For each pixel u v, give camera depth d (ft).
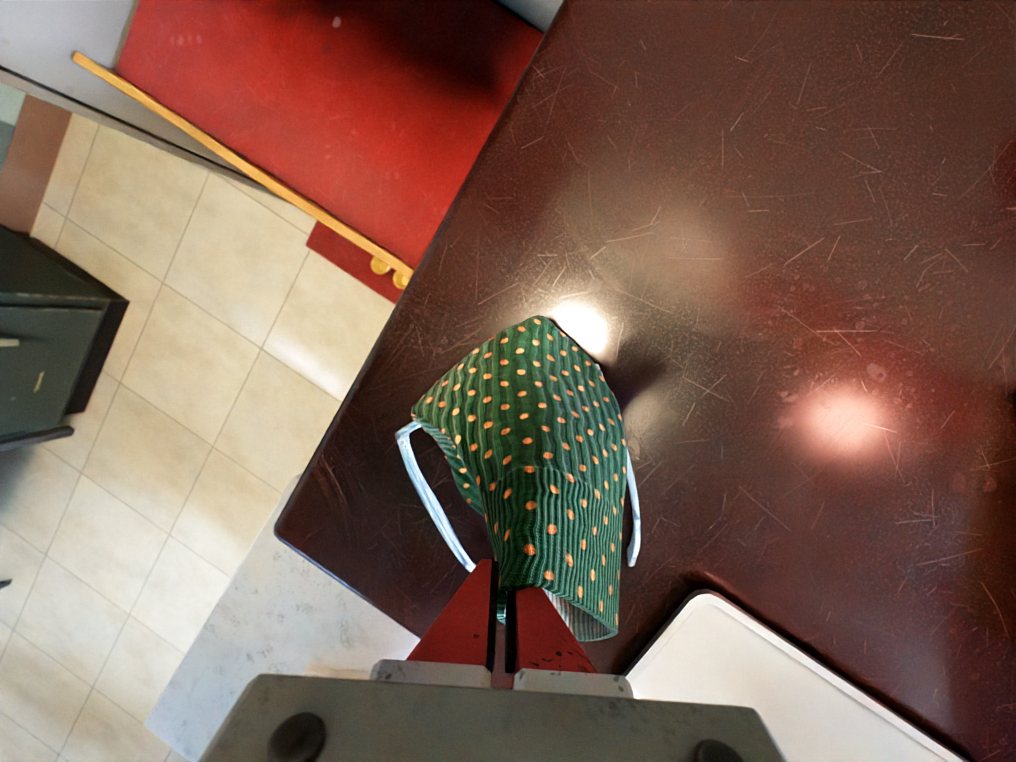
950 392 0.754
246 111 2.058
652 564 0.876
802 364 0.782
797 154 0.737
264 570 1.673
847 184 0.732
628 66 0.756
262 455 4.929
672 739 0.186
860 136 0.720
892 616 0.821
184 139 2.698
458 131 1.929
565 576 0.389
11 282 3.919
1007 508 0.766
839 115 0.720
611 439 0.597
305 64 1.987
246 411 4.879
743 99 0.737
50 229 4.917
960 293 0.731
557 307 0.832
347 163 2.022
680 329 0.804
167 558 5.330
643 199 0.782
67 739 6.011
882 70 0.703
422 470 0.921
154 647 5.558
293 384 4.746
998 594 0.789
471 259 0.843
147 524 5.301
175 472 5.135
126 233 4.784
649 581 0.882
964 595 0.797
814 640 0.849
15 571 5.718
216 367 4.856
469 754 0.172
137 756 5.865
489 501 0.465
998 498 0.766
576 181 0.795
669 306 0.801
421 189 1.989
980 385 0.746
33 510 5.530
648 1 0.738
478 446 0.531
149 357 4.965
